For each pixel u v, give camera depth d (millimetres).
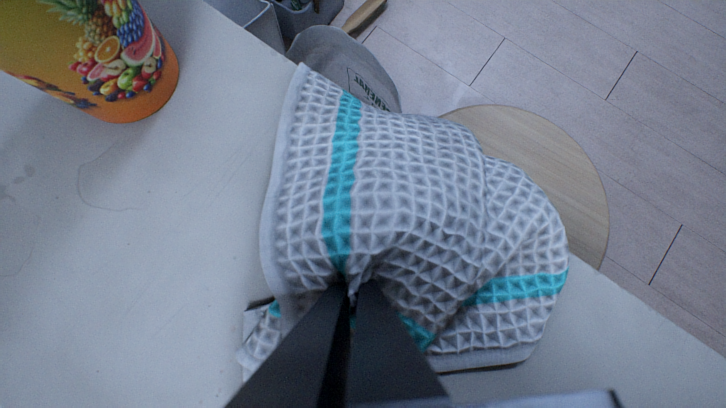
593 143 998
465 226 175
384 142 192
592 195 504
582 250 488
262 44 245
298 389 76
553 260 198
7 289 211
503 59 1048
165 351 205
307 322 116
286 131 204
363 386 74
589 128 1007
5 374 201
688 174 982
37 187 223
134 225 219
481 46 1056
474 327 206
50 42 155
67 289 211
